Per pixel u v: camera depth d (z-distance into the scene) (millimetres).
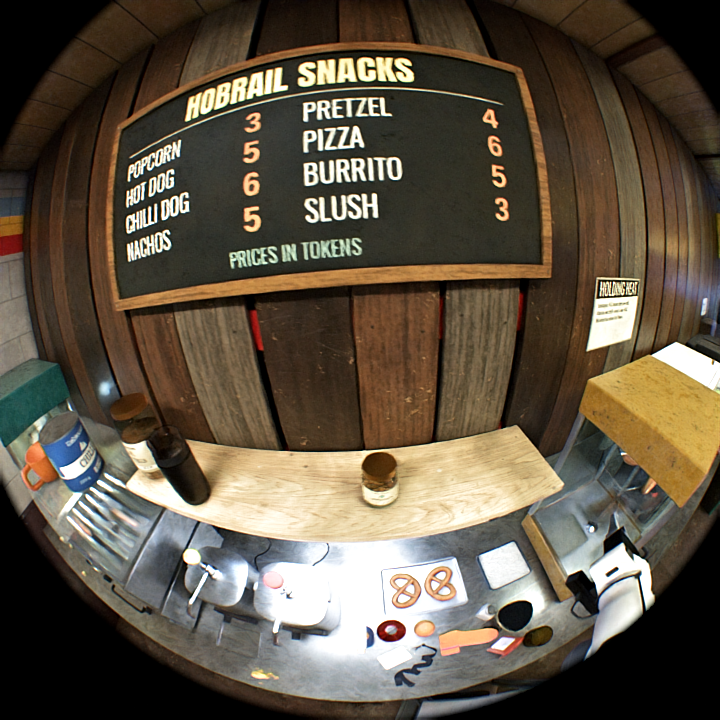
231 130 342
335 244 411
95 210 358
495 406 539
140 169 336
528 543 524
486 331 487
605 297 477
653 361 414
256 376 493
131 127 296
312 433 535
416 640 262
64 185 303
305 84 327
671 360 434
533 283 466
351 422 530
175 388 498
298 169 375
